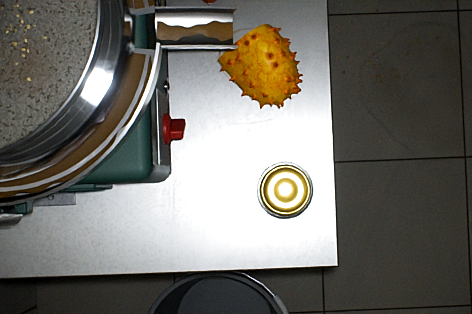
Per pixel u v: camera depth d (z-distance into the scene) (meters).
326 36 1.033
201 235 1.024
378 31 1.839
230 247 1.024
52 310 1.816
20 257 1.023
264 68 0.957
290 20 1.034
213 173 1.027
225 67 0.997
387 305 1.818
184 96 1.030
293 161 1.028
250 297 1.812
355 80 1.835
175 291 1.602
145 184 1.027
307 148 1.028
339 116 1.832
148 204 1.026
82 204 1.026
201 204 1.026
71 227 1.025
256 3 1.035
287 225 1.025
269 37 0.957
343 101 1.833
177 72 1.031
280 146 1.028
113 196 1.026
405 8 1.841
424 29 1.839
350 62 1.836
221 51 1.032
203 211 1.025
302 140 1.029
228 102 1.030
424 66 1.836
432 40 1.838
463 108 1.835
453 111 1.833
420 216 1.825
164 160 0.930
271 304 1.551
